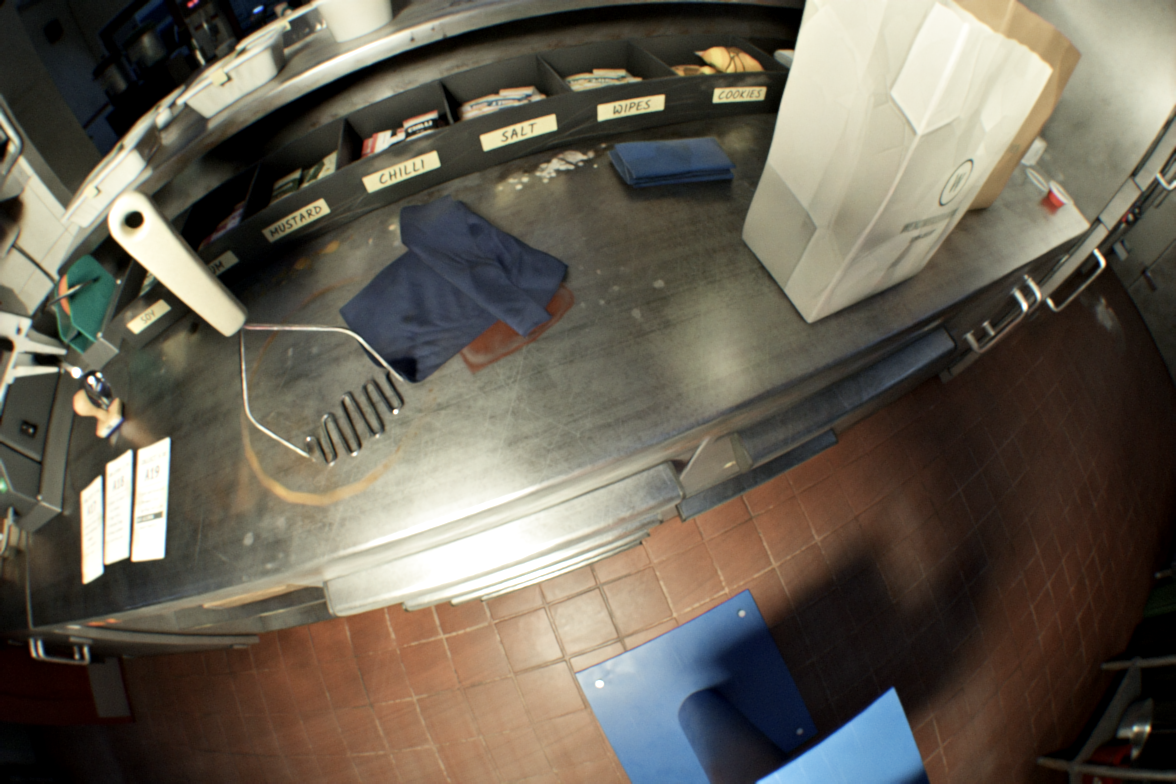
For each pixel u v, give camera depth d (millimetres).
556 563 474
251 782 686
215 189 387
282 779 722
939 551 1010
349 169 356
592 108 410
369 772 787
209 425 308
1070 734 511
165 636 504
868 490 1123
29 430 217
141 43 780
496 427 301
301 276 382
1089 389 1199
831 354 318
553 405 307
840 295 302
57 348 152
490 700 918
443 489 282
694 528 1113
